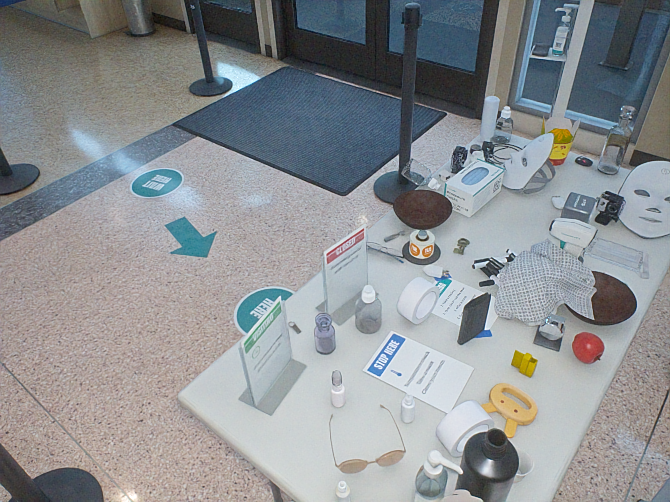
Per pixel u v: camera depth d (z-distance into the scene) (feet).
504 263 4.921
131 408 6.725
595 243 5.072
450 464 2.897
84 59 15.586
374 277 4.850
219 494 5.865
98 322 7.837
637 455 6.010
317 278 4.869
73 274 8.640
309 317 4.519
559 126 6.120
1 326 7.853
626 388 6.661
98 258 8.912
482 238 5.197
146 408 6.716
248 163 10.959
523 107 11.238
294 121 12.185
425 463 3.013
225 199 10.039
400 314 4.504
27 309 8.092
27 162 11.335
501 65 10.961
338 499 3.289
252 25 15.403
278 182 10.396
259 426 3.771
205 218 9.622
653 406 6.460
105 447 6.339
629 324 4.328
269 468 3.543
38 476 6.039
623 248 5.007
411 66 8.435
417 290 4.231
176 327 7.705
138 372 7.136
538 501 3.310
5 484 5.001
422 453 3.574
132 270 8.656
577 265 4.529
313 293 4.729
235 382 4.057
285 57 15.034
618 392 6.623
